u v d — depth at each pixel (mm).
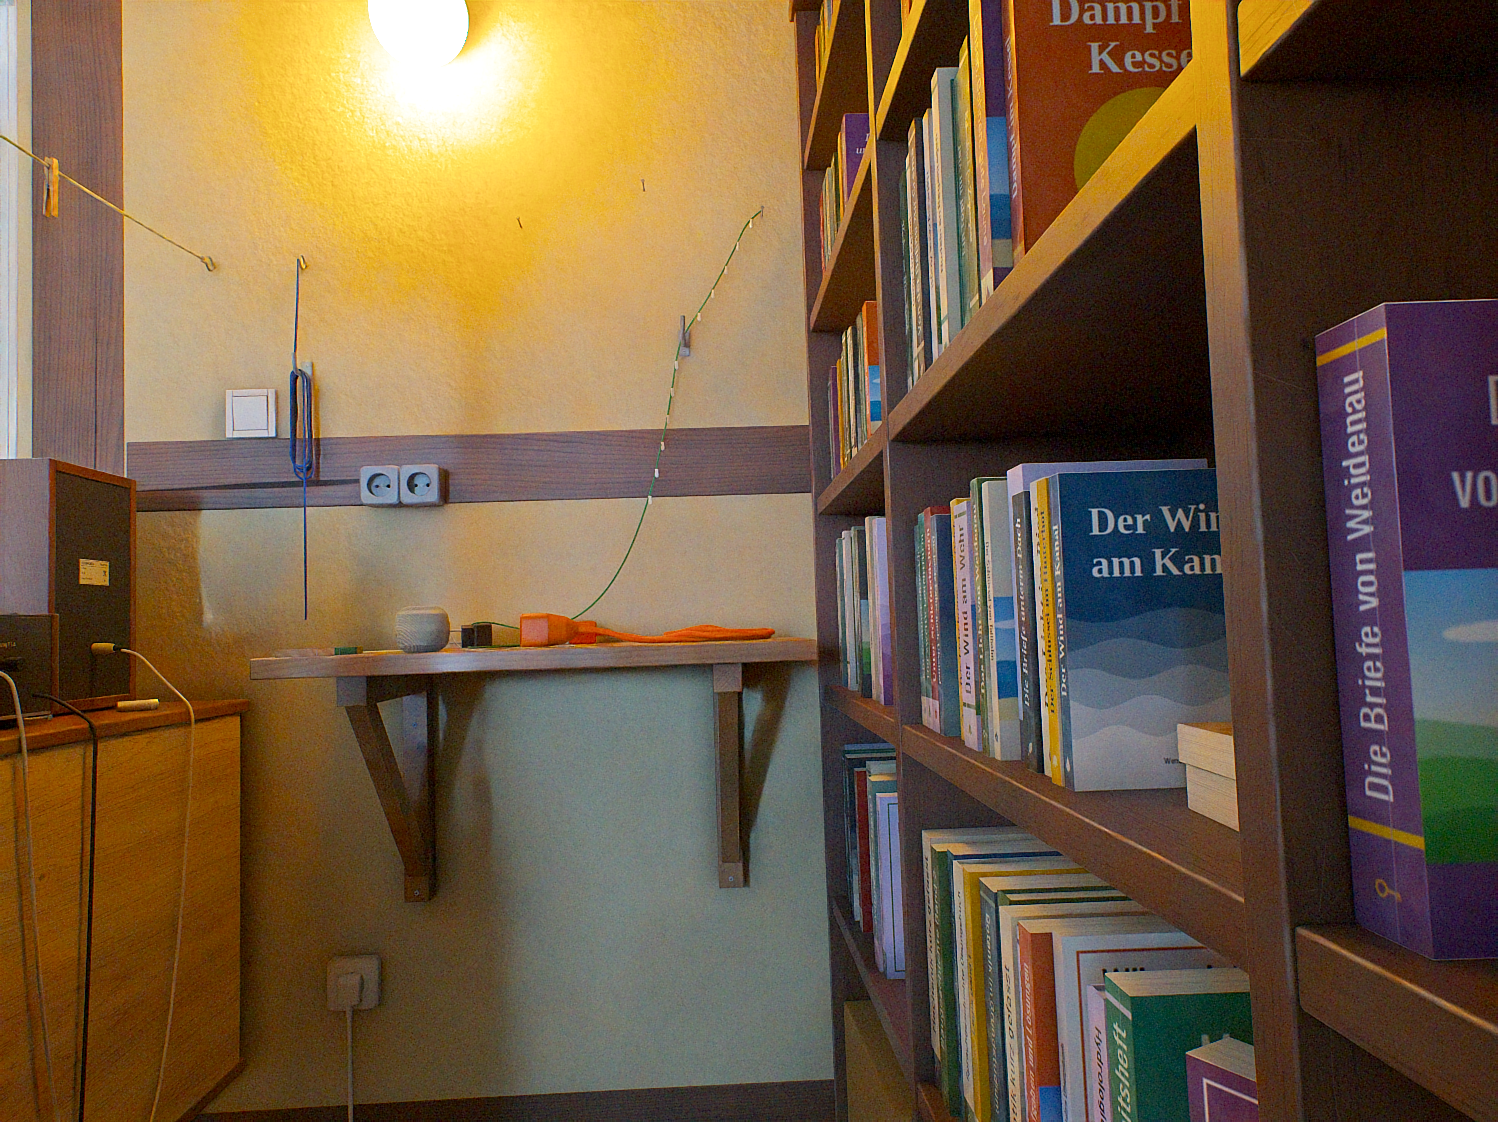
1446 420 293
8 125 1669
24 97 1723
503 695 1690
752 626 1710
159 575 1683
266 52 1741
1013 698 700
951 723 853
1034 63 655
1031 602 642
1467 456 292
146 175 1722
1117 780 569
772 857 1688
